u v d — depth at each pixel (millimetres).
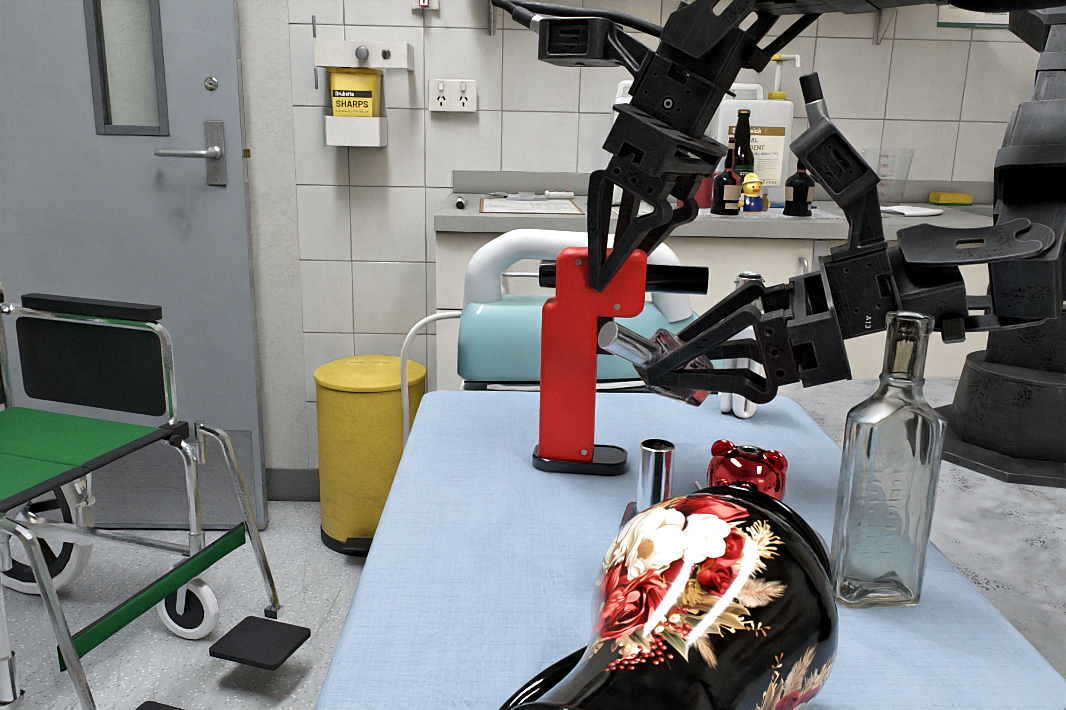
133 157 2156
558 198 2277
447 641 422
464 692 386
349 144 2227
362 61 2171
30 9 2068
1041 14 620
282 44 2295
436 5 2261
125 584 2132
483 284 854
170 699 1721
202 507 2389
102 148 2150
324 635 1942
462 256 1899
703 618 309
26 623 1962
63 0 2064
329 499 2293
